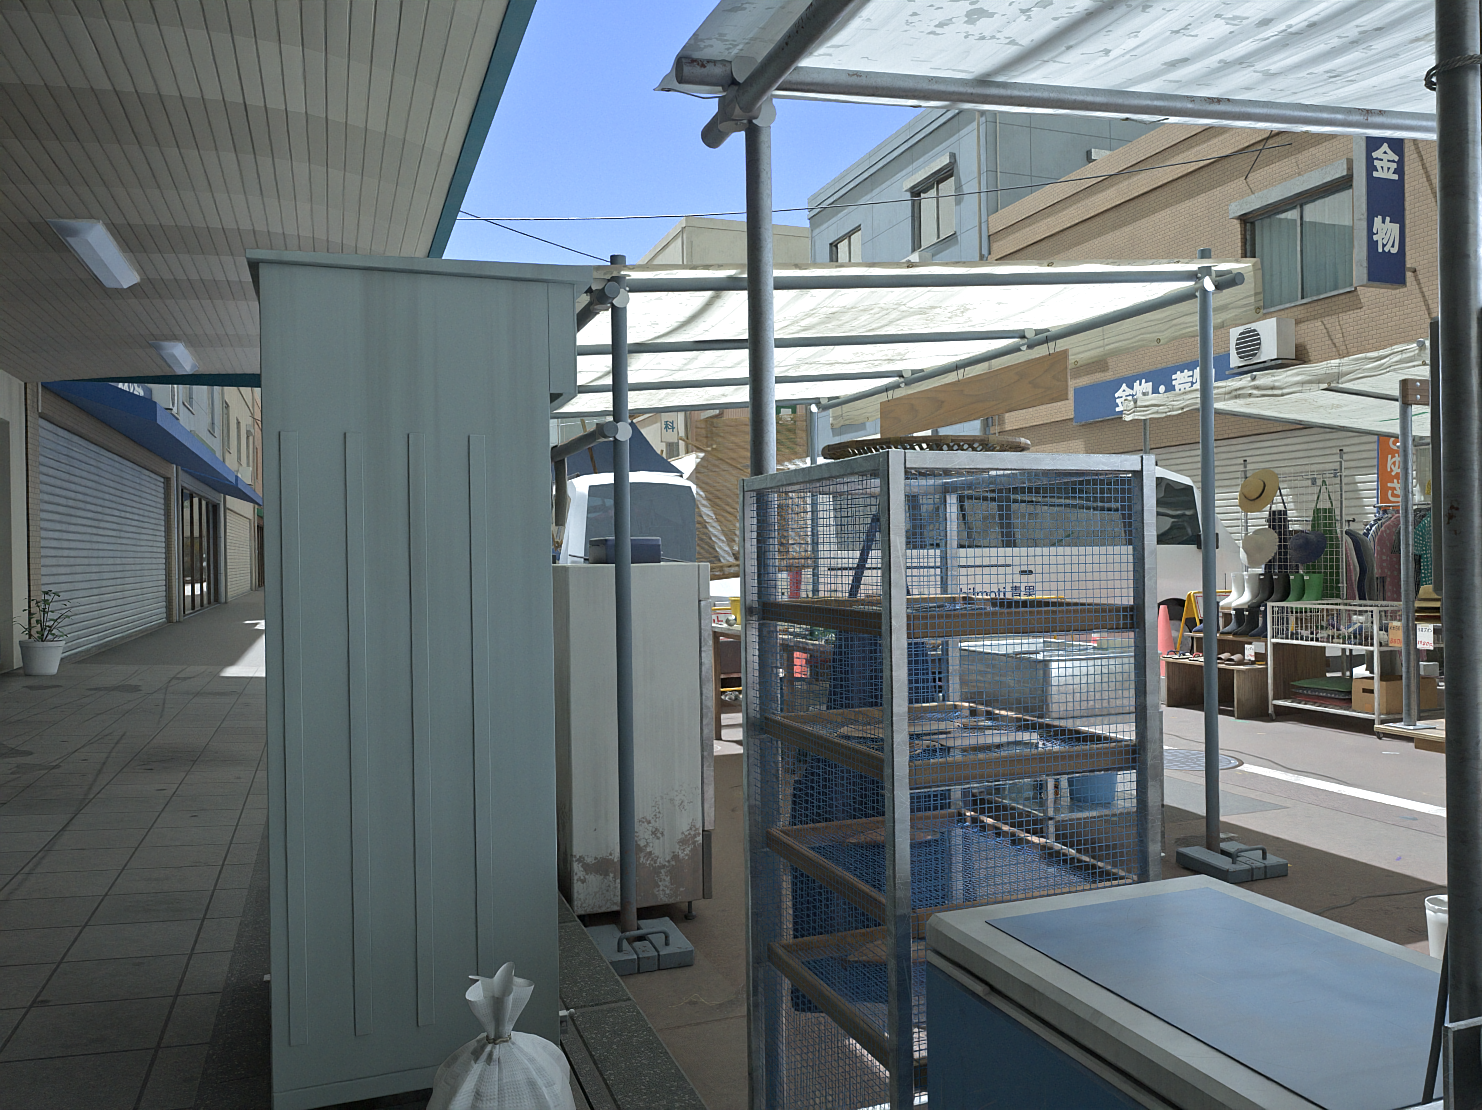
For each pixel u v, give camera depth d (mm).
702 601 3574
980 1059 1234
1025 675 4143
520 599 2118
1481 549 723
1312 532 7929
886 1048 1522
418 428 2054
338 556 2005
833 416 7567
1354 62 2140
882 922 1527
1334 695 7115
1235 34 1961
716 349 4689
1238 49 2045
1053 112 2363
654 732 3515
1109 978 1130
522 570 2119
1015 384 5322
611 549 3612
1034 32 1922
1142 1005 1062
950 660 2072
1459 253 724
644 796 3503
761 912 1911
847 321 4286
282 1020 1969
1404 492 2438
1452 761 732
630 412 6939
